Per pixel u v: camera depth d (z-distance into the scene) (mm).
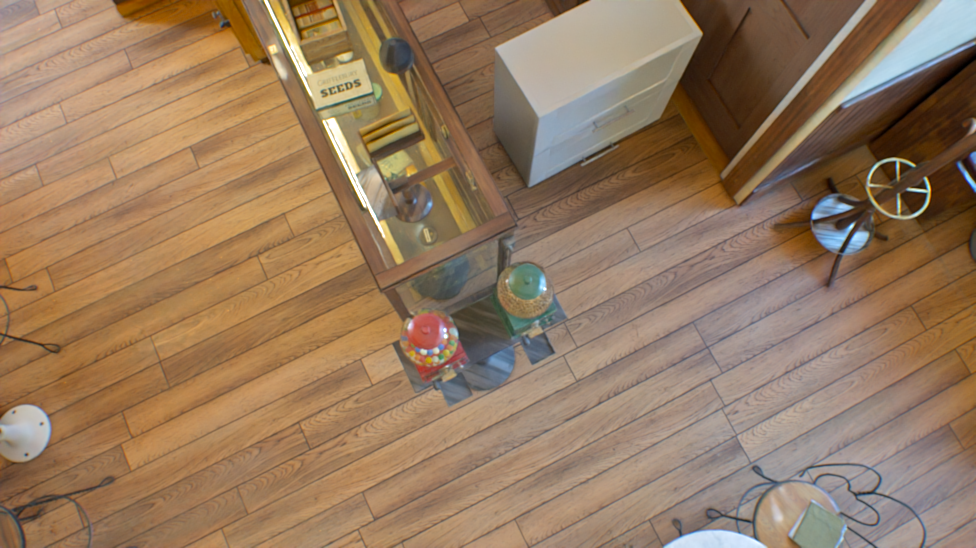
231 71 3653
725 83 3270
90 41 3695
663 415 3245
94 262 3408
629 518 3137
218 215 3467
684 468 3189
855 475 3182
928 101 3062
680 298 3375
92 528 3117
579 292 3381
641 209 3481
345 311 3355
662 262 3417
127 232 3445
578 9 2880
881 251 3434
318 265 3408
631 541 3114
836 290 3387
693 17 3265
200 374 3282
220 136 3566
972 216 3479
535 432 3225
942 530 3125
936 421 3240
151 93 3623
